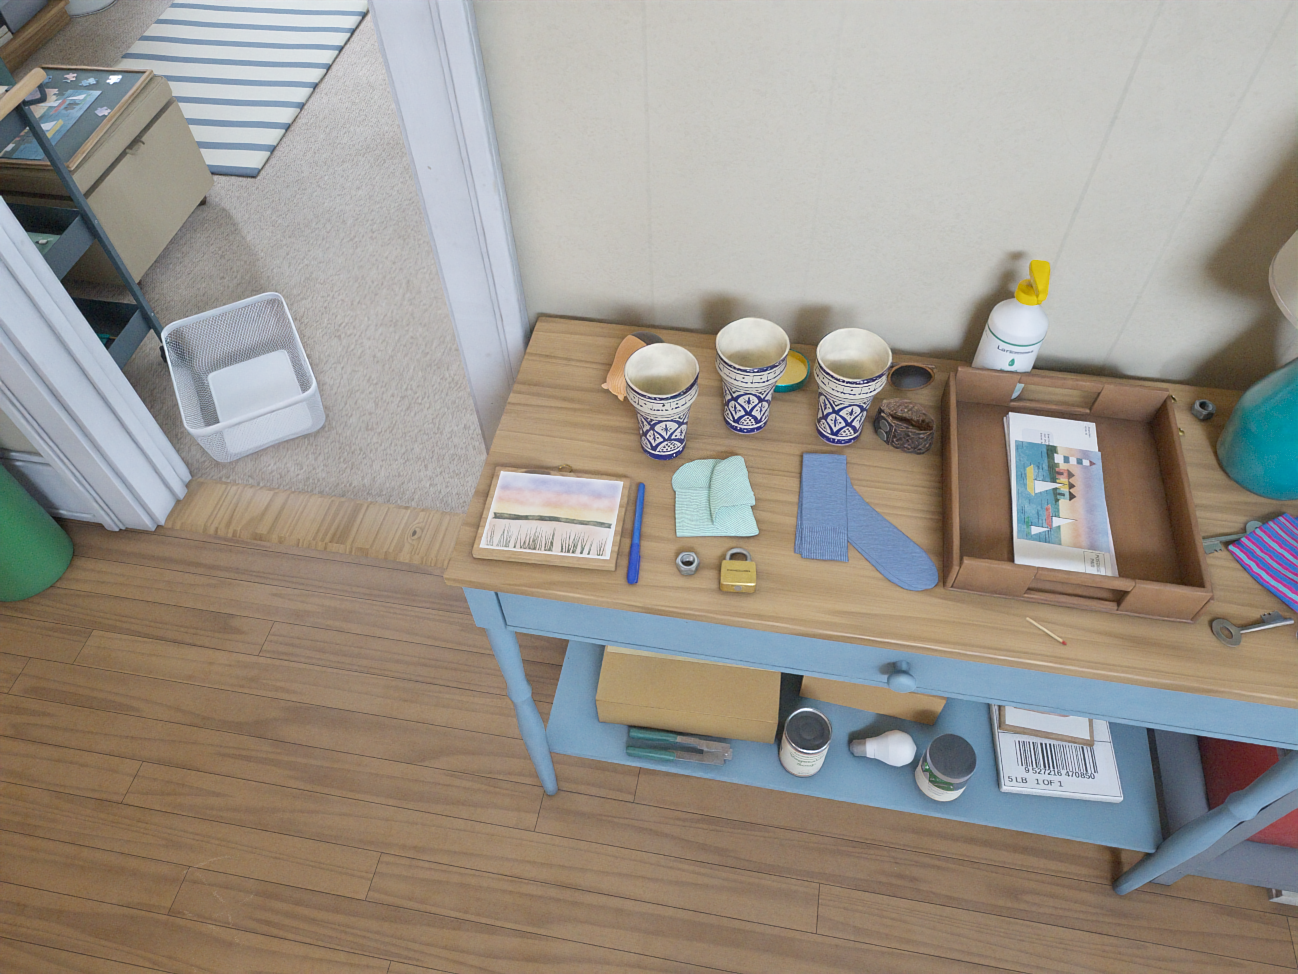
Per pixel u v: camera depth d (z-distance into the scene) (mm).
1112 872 1609
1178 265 1110
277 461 2222
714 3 963
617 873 1630
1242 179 1012
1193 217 1057
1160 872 1453
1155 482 1117
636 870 1632
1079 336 1221
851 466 1152
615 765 1748
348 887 1627
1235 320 1158
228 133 3079
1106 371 1260
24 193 2360
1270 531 1061
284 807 1716
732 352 1148
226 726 1815
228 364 2427
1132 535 1072
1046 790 1480
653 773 1737
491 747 1775
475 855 1655
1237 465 1101
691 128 1082
